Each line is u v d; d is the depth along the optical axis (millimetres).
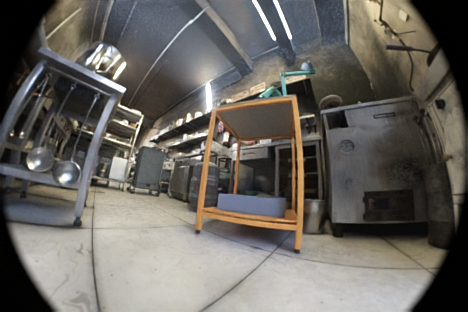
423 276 137
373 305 137
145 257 342
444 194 235
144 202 1371
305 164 1382
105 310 117
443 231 204
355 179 658
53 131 900
